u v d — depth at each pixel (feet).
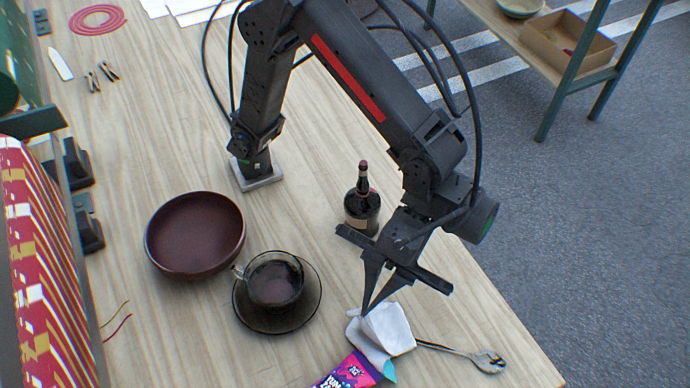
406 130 1.800
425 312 2.502
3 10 2.857
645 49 8.528
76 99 3.399
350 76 1.795
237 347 2.374
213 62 3.667
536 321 5.471
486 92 7.760
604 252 6.027
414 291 2.572
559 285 5.745
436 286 2.077
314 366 2.327
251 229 2.784
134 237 2.736
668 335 5.398
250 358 2.344
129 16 4.003
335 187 2.977
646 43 8.634
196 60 3.678
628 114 7.524
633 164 6.908
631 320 5.497
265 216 2.839
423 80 7.904
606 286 5.748
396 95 1.798
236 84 3.523
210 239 2.705
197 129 3.247
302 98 3.447
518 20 7.263
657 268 5.905
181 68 3.619
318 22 1.716
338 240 2.751
